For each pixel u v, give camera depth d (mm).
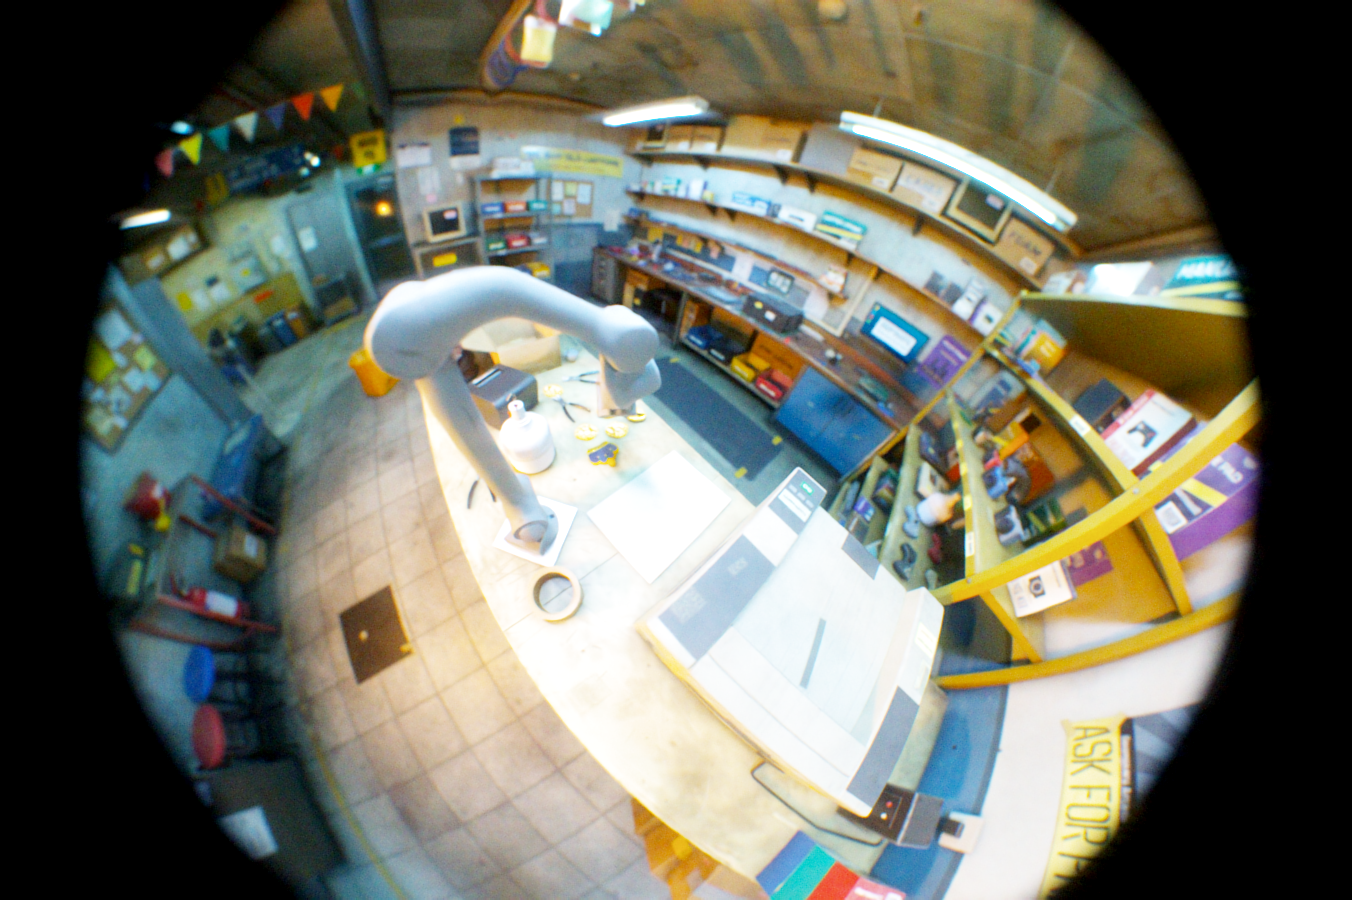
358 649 641
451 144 1141
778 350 2429
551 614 378
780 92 886
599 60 761
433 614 916
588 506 573
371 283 2536
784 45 433
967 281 1083
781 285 2240
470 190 1583
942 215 978
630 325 263
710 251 2589
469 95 862
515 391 608
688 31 462
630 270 2987
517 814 434
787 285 2197
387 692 587
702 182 1966
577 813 505
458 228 1591
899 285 1490
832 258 1773
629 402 355
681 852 280
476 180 1367
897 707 193
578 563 488
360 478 1192
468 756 553
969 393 1395
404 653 742
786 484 409
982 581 280
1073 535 141
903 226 1231
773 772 271
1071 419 215
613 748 283
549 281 2992
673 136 1744
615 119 1342
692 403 2324
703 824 200
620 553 519
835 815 192
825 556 377
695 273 2823
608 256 2878
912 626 276
